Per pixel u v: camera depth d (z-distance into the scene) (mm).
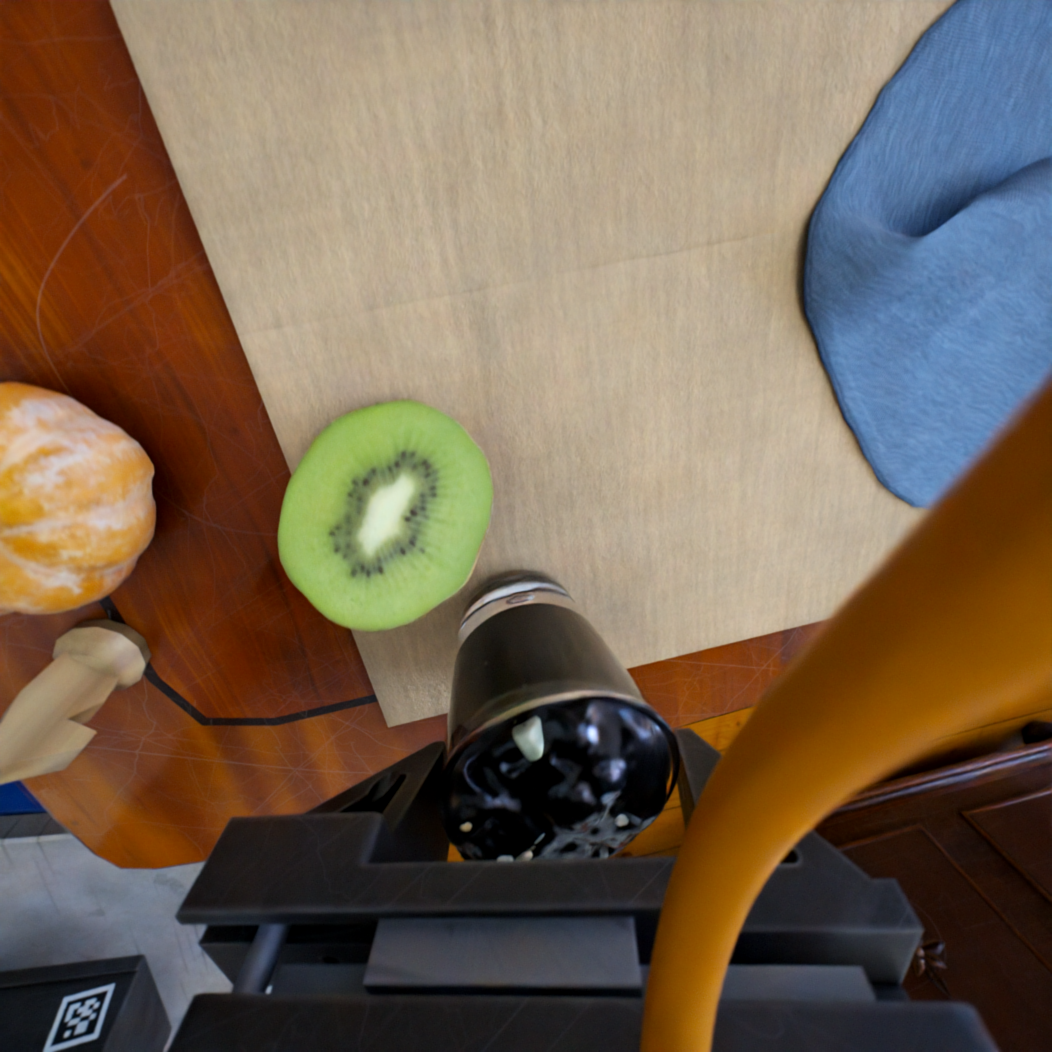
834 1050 58
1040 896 879
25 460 110
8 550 113
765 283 150
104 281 128
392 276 134
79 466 115
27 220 121
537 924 75
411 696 194
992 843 959
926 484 187
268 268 129
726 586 196
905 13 128
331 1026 66
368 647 182
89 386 137
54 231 123
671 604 195
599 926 74
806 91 131
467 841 110
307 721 196
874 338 157
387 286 135
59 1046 266
